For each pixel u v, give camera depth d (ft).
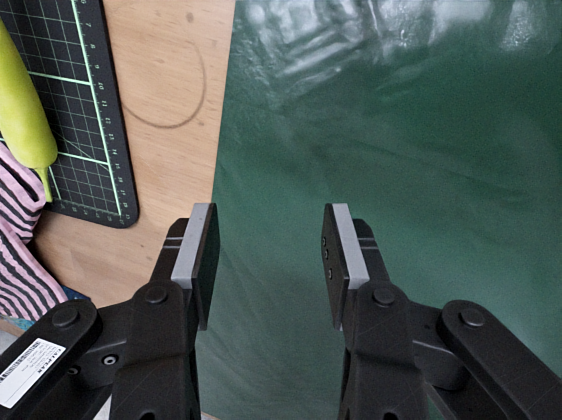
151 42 0.584
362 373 0.206
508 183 0.543
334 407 1.034
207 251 0.340
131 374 0.204
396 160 0.573
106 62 0.615
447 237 0.624
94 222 0.864
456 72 0.482
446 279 0.674
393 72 0.503
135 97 0.650
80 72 0.641
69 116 0.704
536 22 0.430
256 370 1.043
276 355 0.971
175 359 0.214
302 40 0.513
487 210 0.576
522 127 0.496
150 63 0.605
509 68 0.463
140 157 0.725
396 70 0.501
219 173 0.686
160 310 0.261
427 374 0.277
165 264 0.323
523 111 0.485
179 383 0.200
